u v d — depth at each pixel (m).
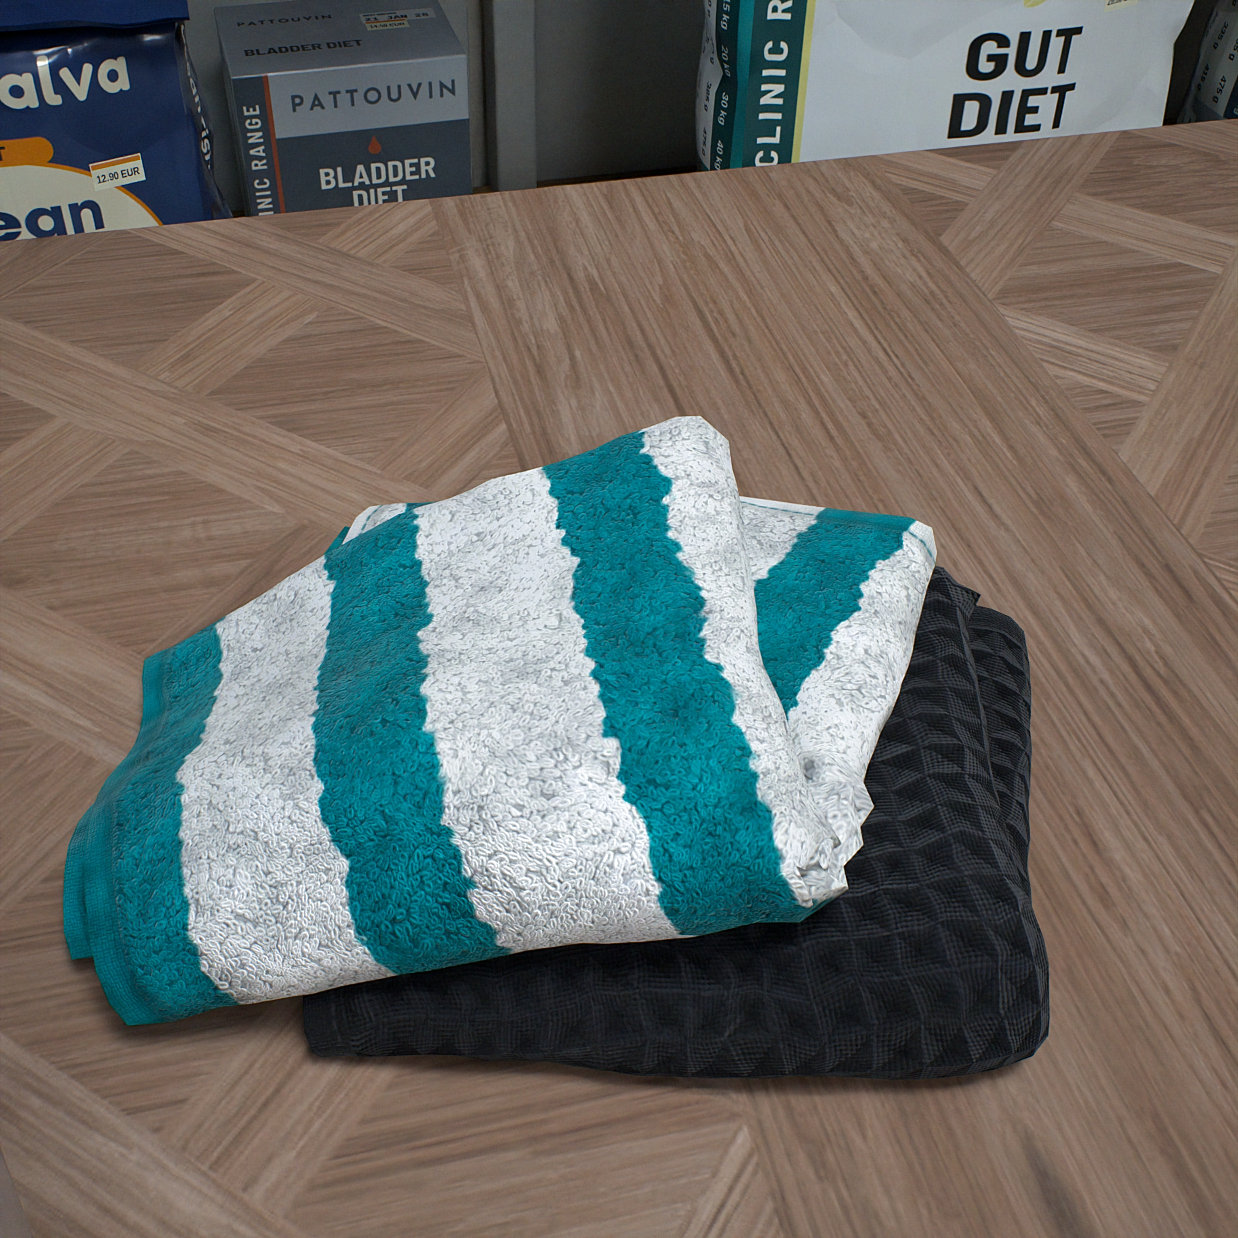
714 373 0.439
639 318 0.460
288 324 0.453
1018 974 0.263
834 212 0.512
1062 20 0.745
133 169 0.696
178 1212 0.252
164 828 0.272
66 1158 0.259
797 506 0.338
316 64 0.812
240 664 0.315
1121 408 0.430
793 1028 0.261
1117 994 0.287
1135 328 0.462
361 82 0.819
